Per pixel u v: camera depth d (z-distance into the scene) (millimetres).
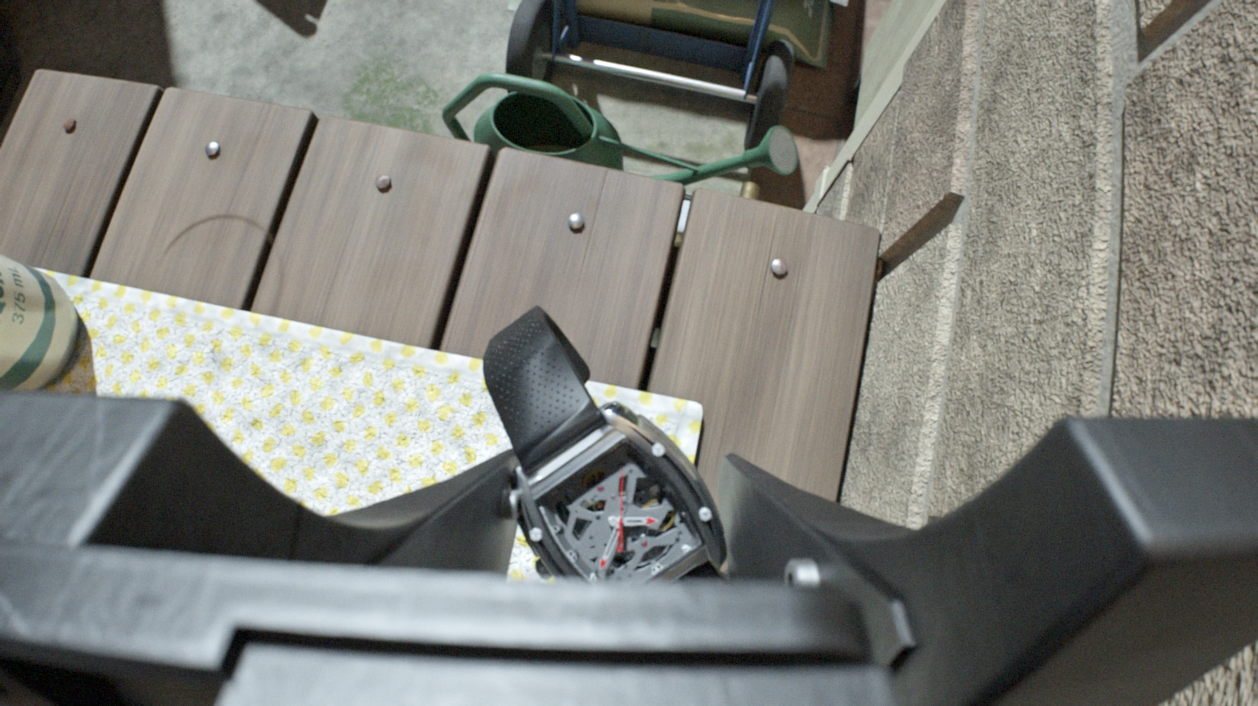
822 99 1183
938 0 343
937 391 224
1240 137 105
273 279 314
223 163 326
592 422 132
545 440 132
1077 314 148
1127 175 139
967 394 197
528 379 143
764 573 108
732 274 311
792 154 874
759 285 310
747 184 450
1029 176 184
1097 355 141
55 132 333
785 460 295
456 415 295
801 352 304
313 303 311
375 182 320
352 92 1199
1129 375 127
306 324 304
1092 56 159
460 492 103
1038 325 165
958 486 189
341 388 299
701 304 309
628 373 303
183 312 307
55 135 332
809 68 1196
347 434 295
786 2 1100
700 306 309
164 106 334
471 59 1207
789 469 294
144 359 303
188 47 1228
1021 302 176
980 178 219
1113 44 155
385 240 317
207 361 302
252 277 316
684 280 311
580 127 914
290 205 321
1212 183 111
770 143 845
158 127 331
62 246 320
